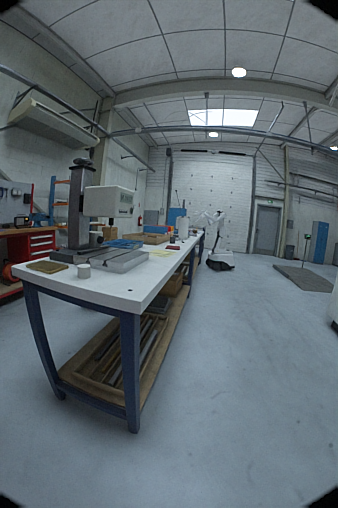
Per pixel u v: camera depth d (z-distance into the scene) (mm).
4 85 1250
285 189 6334
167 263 866
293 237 6582
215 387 1012
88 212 711
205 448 564
